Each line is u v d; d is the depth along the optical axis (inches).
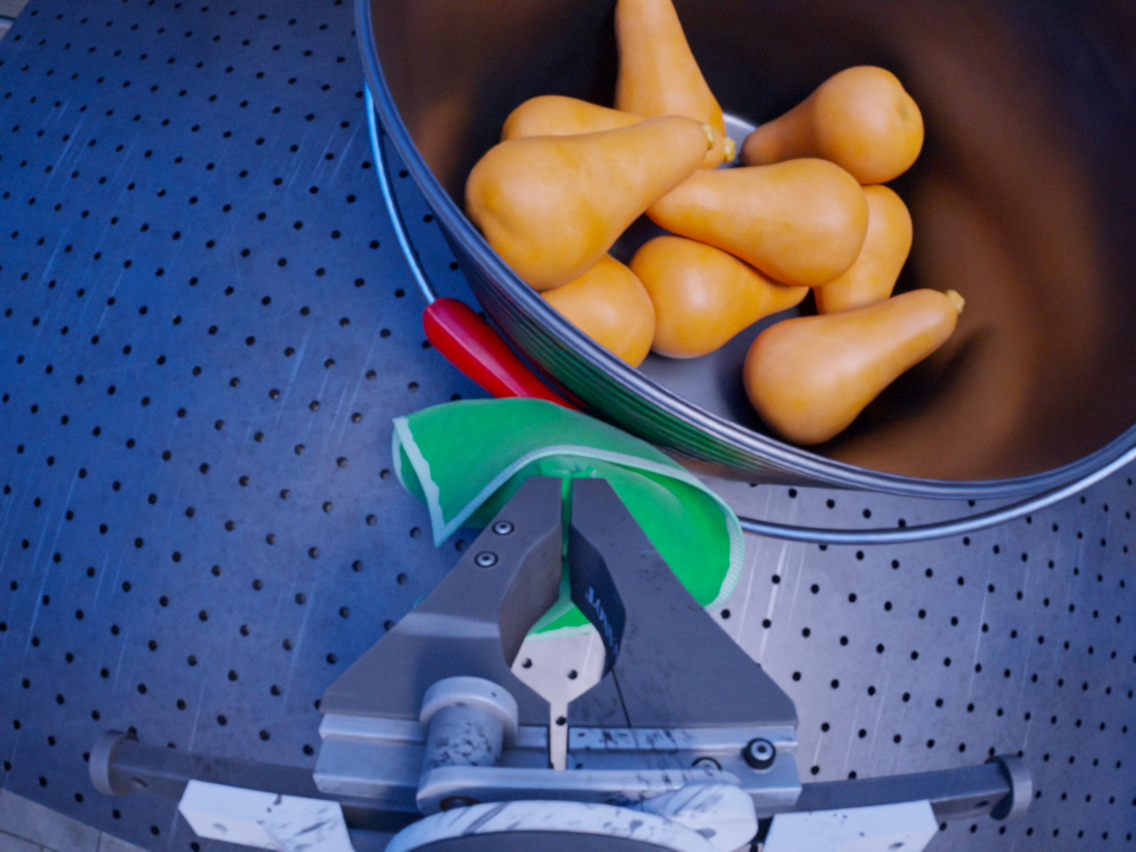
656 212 13.07
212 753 12.76
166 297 14.69
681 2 14.33
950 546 15.94
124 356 14.26
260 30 16.55
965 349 13.10
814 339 13.50
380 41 7.50
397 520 14.38
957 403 11.97
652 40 13.41
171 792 4.31
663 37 13.41
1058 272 11.30
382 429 14.75
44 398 13.76
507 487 8.27
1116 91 10.00
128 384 14.15
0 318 13.96
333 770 4.22
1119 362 8.89
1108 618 16.17
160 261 14.84
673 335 13.78
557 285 11.75
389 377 15.01
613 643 6.08
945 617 15.53
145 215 15.02
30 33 15.69
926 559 15.78
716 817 3.58
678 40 13.61
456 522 8.33
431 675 4.88
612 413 8.77
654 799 3.71
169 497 13.78
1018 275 12.35
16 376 13.75
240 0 16.71
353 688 4.72
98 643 12.86
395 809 4.23
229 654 13.28
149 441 13.96
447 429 9.75
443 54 10.49
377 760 4.33
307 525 14.10
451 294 15.61
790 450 6.32
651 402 6.22
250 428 14.35
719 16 14.72
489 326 10.05
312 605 13.76
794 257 13.05
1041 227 11.92
